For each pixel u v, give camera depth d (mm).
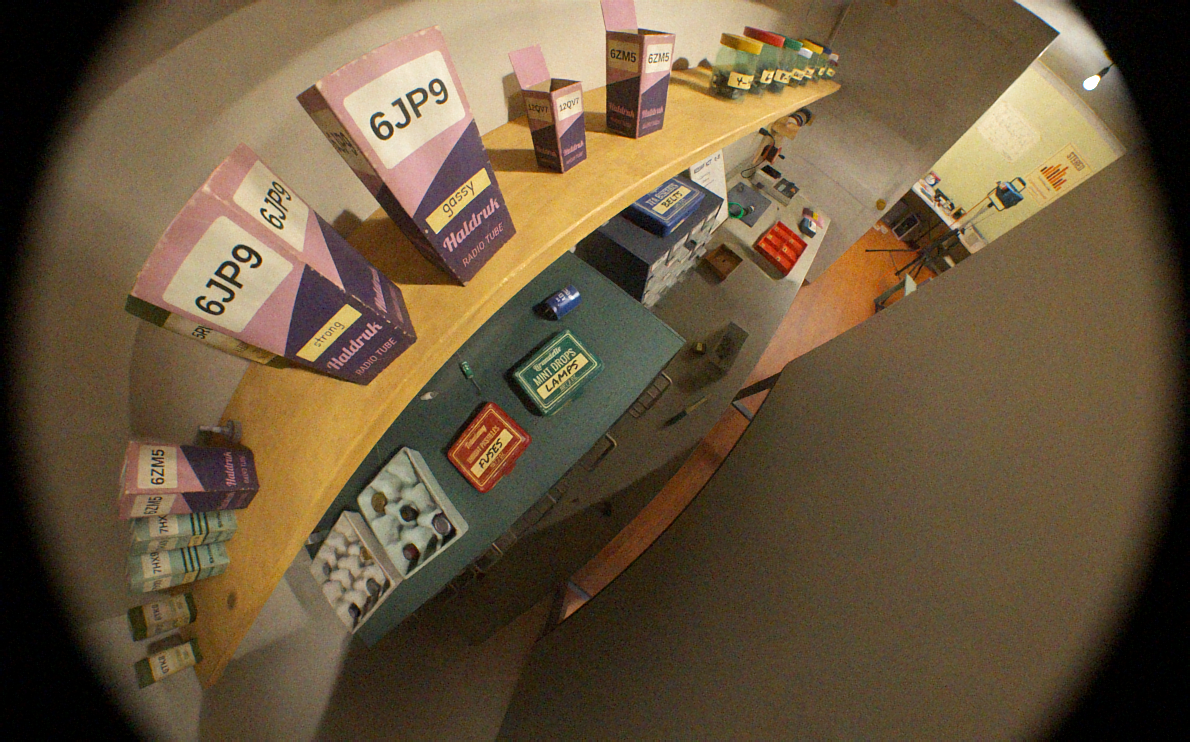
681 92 250
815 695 87
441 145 80
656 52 122
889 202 854
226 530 82
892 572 122
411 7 74
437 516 322
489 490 329
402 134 63
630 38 112
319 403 130
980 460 98
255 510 101
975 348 147
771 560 288
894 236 2055
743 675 156
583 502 586
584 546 552
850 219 1149
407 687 292
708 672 190
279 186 51
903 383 260
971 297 170
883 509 181
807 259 789
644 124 186
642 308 422
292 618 226
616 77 150
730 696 141
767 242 797
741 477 583
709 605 307
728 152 730
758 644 181
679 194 451
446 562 306
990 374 117
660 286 619
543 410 352
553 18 144
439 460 356
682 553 519
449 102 68
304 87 69
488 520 330
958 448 127
